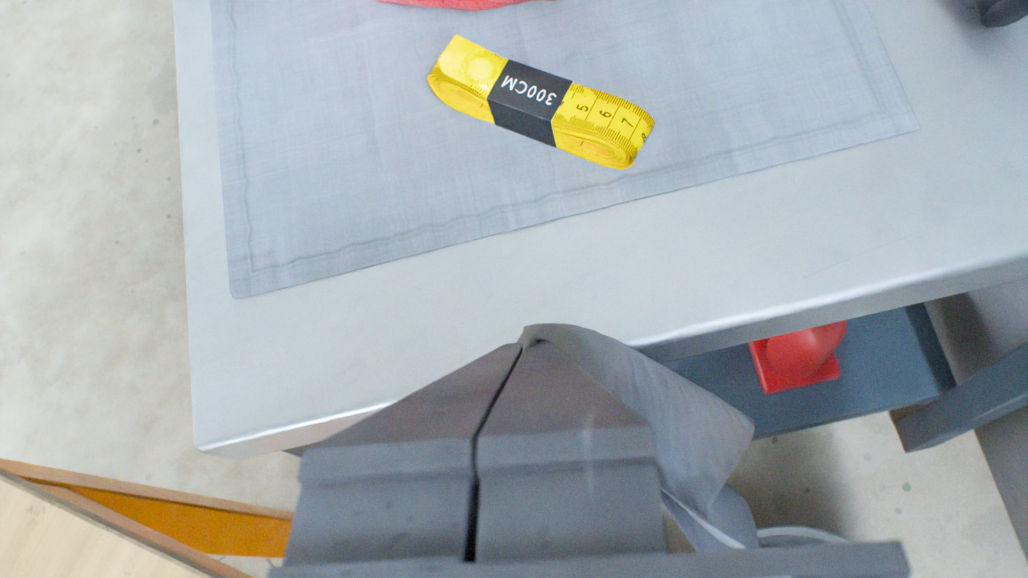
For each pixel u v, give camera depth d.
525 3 0.364
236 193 0.353
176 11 0.396
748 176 0.321
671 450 0.259
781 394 0.979
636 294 0.312
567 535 0.102
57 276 1.428
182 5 0.396
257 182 0.354
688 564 0.094
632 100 0.340
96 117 1.537
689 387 0.286
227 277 0.341
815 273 0.304
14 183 1.512
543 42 0.356
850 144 0.319
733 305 0.305
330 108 0.361
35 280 1.432
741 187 0.320
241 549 0.594
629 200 0.325
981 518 1.082
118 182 1.478
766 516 1.122
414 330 0.320
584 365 0.214
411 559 0.098
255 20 0.385
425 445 0.112
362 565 0.099
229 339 0.331
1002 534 1.072
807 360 0.878
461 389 0.147
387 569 0.098
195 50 0.385
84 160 1.507
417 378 0.313
